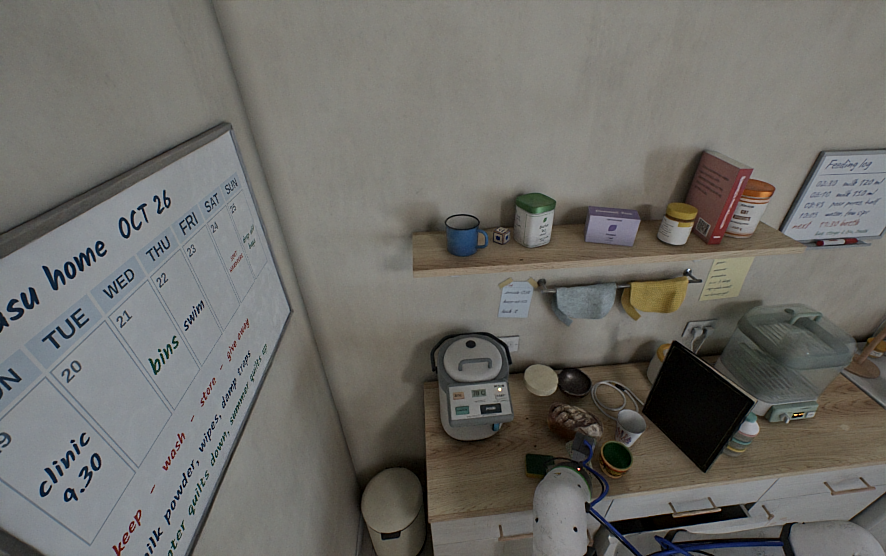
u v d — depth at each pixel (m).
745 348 1.208
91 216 0.407
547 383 1.227
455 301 1.184
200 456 0.568
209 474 0.588
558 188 1.006
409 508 1.434
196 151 0.606
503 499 1.022
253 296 0.772
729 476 1.076
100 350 0.408
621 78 0.868
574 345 1.366
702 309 1.339
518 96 0.863
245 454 0.724
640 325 1.348
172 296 0.528
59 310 0.366
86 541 0.379
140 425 0.457
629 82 0.875
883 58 0.913
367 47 0.775
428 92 0.836
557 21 0.789
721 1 0.804
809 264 1.276
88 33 0.431
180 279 0.548
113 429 0.418
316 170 0.904
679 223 0.926
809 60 0.895
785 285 1.320
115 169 0.457
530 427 1.207
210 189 0.640
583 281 1.200
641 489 1.045
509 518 1.042
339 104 0.829
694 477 1.073
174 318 0.530
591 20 0.795
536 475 1.060
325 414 1.264
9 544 0.308
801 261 1.264
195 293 0.581
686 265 1.213
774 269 1.270
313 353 1.177
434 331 1.245
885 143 1.047
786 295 1.350
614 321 1.320
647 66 0.860
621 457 1.099
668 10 0.802
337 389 1.349
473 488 1.046
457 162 0.934
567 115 0.901
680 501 1.115
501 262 0.895
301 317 1.087
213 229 0.641
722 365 1.336
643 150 0.974
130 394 0.445
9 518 0.313
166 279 0.518
